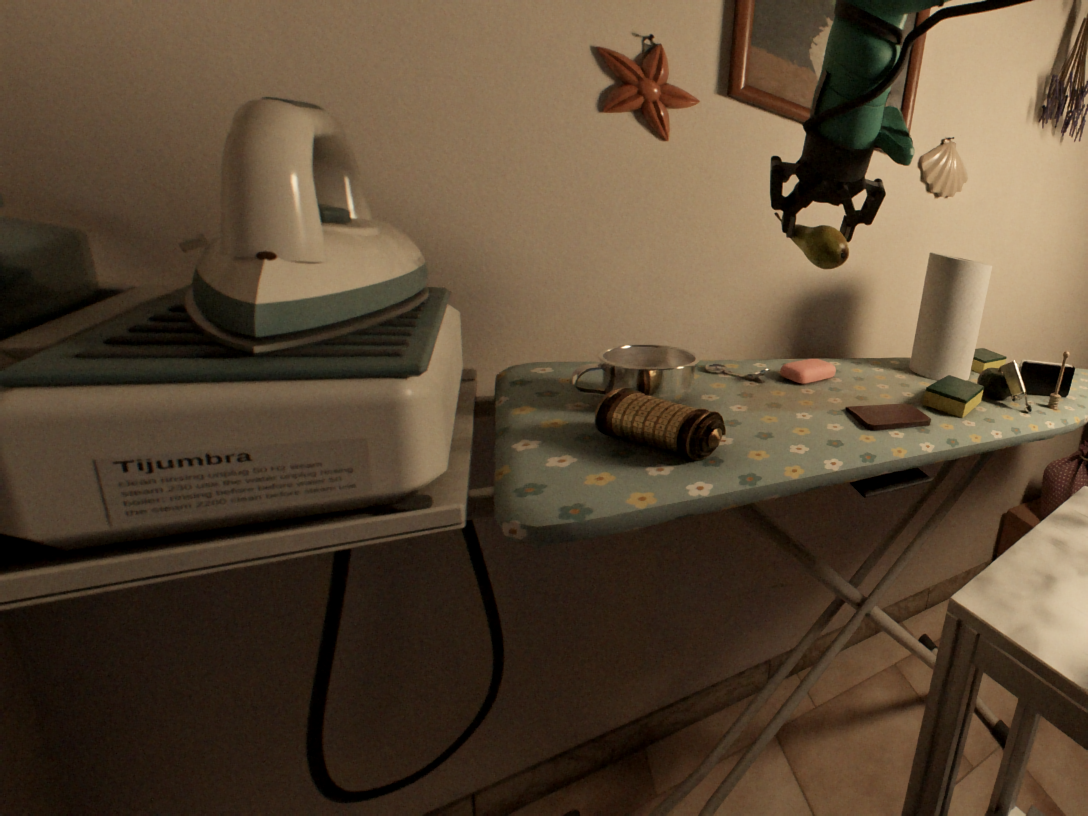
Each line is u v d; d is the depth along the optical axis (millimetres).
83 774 546
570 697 883
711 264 822
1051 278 1472
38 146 427
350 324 352
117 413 257
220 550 283
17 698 492
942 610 1554
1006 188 1232
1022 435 756
